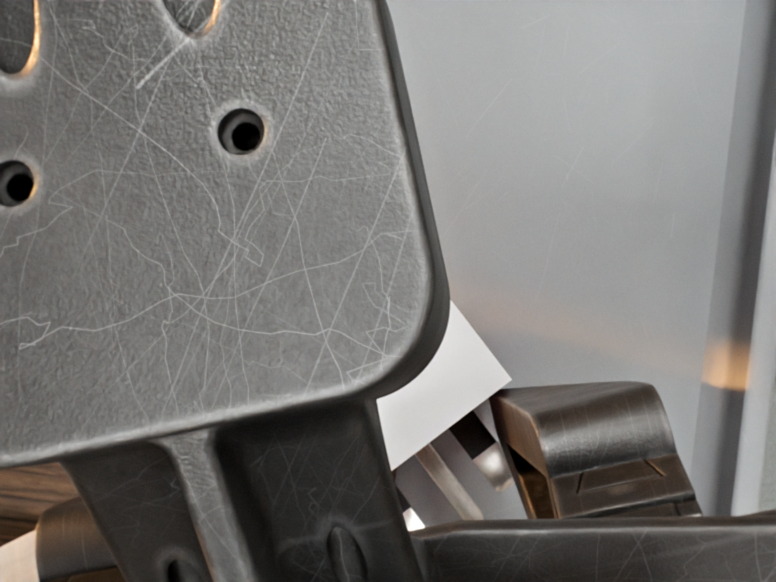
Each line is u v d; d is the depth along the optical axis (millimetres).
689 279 326
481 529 160
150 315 112
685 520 161
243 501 121
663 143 327
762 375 303
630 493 191
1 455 112
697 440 324
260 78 114
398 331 111
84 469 123
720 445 320
